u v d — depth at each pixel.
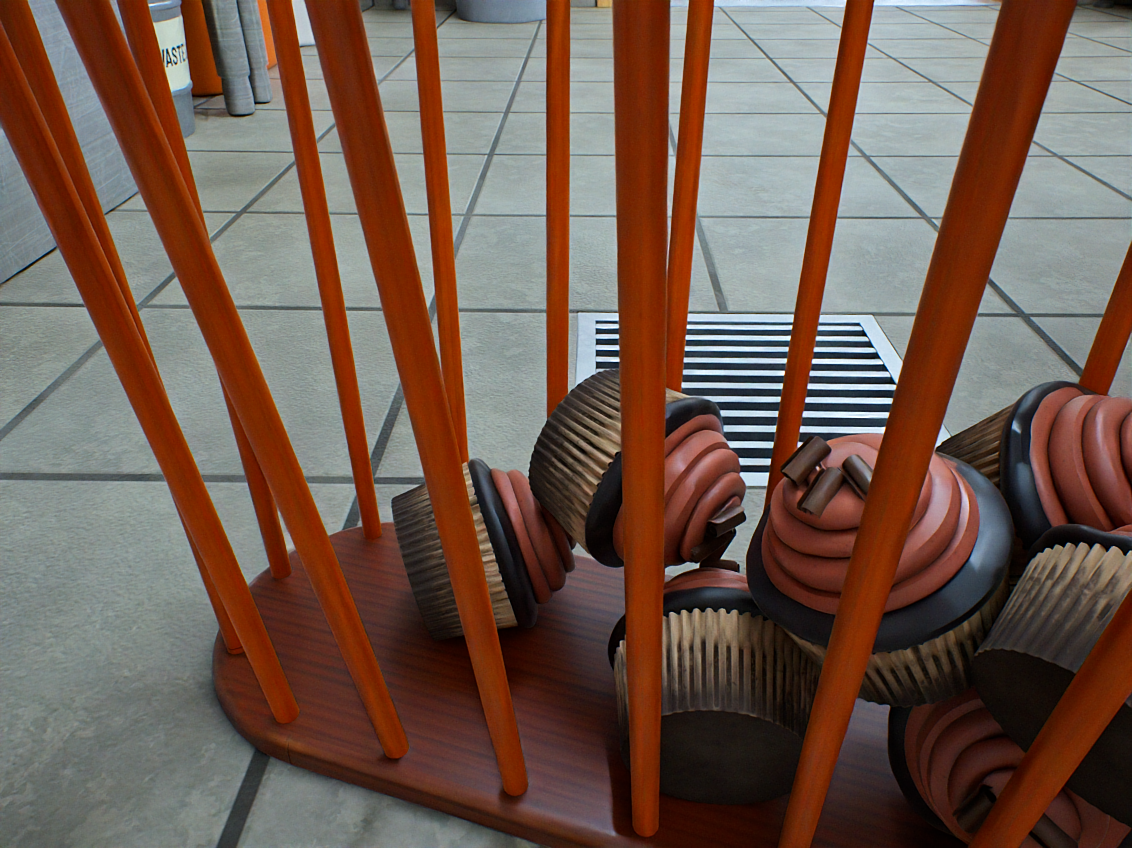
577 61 1.410
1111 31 1.650
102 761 0.289
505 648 0.315
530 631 0.322
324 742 0.281
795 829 0.223
